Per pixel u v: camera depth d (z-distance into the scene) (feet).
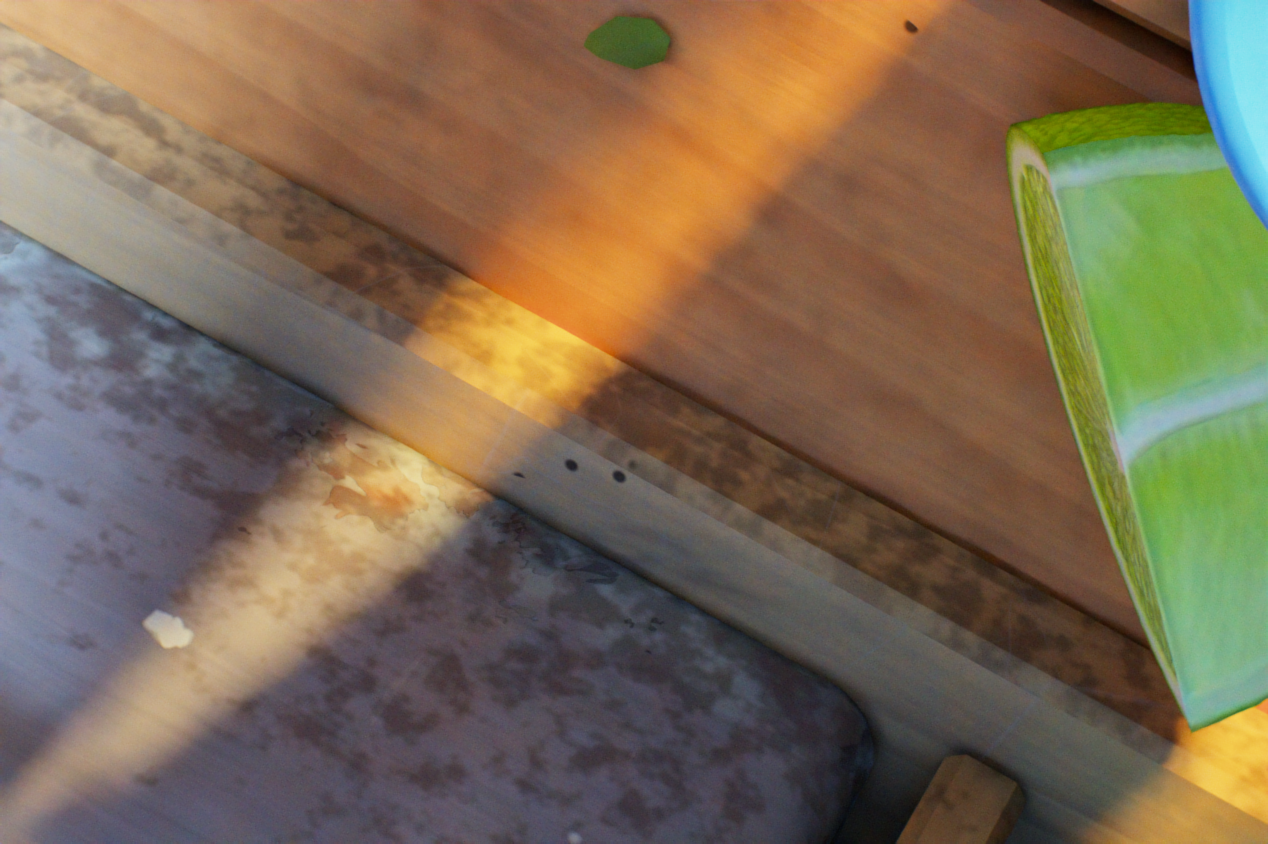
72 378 1.002
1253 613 0.881
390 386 1.019
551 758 0.951
